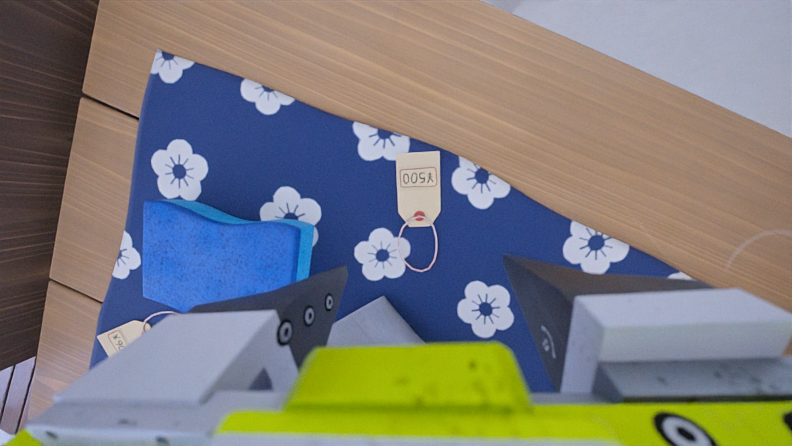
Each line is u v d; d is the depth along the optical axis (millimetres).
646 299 59
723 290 58
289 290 95
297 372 82
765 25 209
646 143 148
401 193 161
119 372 57
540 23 291
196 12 155
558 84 147
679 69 280
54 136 199
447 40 147
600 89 145
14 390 653
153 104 165
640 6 232
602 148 150
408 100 154
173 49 160
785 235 150
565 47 144
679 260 157
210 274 151
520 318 169
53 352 203
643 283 68
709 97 294
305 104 158
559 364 74
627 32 261
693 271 157
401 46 150
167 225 148
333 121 158
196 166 170
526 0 273
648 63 288
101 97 168
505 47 146
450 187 159
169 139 168
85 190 179
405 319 175
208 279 151
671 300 57
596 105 147
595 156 151
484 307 170
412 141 156
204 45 158
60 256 189
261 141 164
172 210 147
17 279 212
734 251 153
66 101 198
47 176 205
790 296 155
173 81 162
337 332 177
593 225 157
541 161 154
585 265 160
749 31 218
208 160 168
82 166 176
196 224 147
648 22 243
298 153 163
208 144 167
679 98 143
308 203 168
